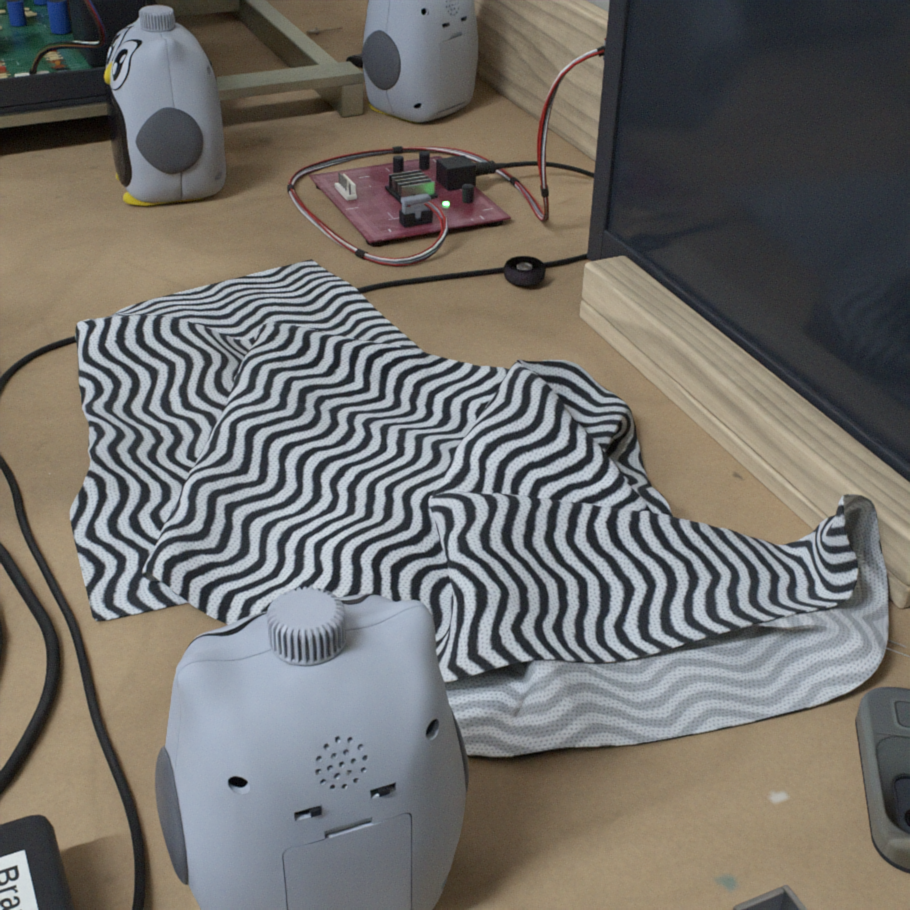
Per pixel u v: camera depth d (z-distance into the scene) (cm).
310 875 37.0
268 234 84.0
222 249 82.0
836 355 60.3
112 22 94.6
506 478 58.6
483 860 43.9
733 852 44.5
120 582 55.1
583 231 85.5
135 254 81.1
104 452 60.9
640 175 72.4
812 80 57.7
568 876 43.5
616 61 71.5
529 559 53.5
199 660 35.6
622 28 70.2
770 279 63.7
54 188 89.2
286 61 111.6
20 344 71.6
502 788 46.5
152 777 46.6
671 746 48.4
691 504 60.9
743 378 63.5
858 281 57.8
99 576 55.4
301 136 98.3
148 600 54.2
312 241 83.3
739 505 60.9
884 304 56.6
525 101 103.3
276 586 54.7
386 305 76.4
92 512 58.6
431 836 38.5
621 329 71.4
